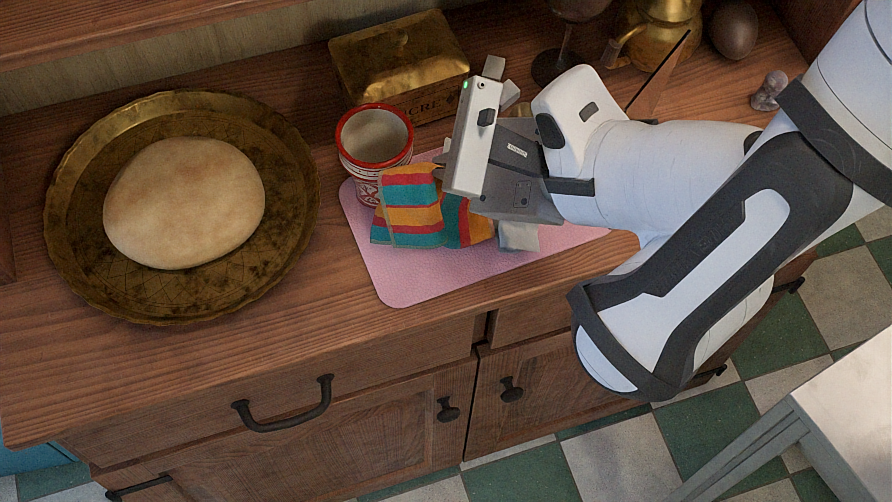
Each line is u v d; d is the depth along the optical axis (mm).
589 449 1757
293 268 987
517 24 1147
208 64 1102
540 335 1187
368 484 1580
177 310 958
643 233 723
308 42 1125
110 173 1031
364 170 917
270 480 1355
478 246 1000
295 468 1342
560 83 711
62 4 722
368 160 1006
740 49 1092
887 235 1986
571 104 710
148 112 1063
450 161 700
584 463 1744
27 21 713
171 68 1087
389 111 943
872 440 881
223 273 978
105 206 983
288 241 998
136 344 943
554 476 1732
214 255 968
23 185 1025
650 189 664
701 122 663
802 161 520
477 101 691
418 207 919
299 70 1107
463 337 1077
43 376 926
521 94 1099
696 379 1681
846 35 523
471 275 984
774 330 1879
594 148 706
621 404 1663
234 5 728
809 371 1840
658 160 659
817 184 518
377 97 984
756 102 1088
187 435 1067
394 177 905
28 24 712
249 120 1070
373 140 984
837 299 1914
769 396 1815
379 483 1594
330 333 954
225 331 952
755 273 560
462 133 689
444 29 1021
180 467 1182
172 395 920
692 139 648
